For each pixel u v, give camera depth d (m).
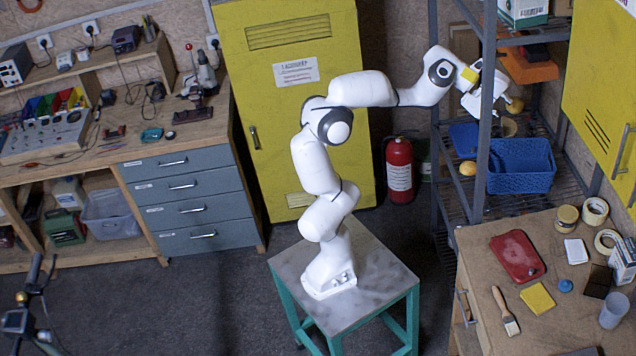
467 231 1.842
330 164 1.678
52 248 3.005
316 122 1.573
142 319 2.784
